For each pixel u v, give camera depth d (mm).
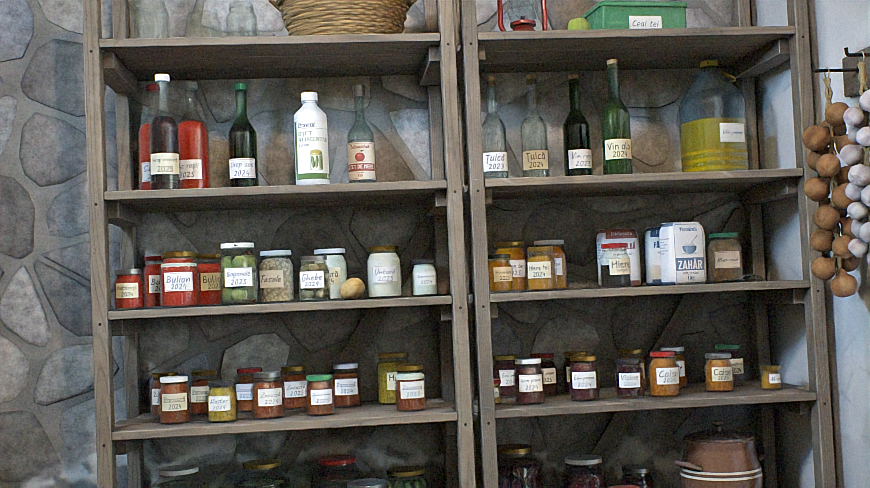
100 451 2295
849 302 2421
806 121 2492
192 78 2703
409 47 2469
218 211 2730
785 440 2799
